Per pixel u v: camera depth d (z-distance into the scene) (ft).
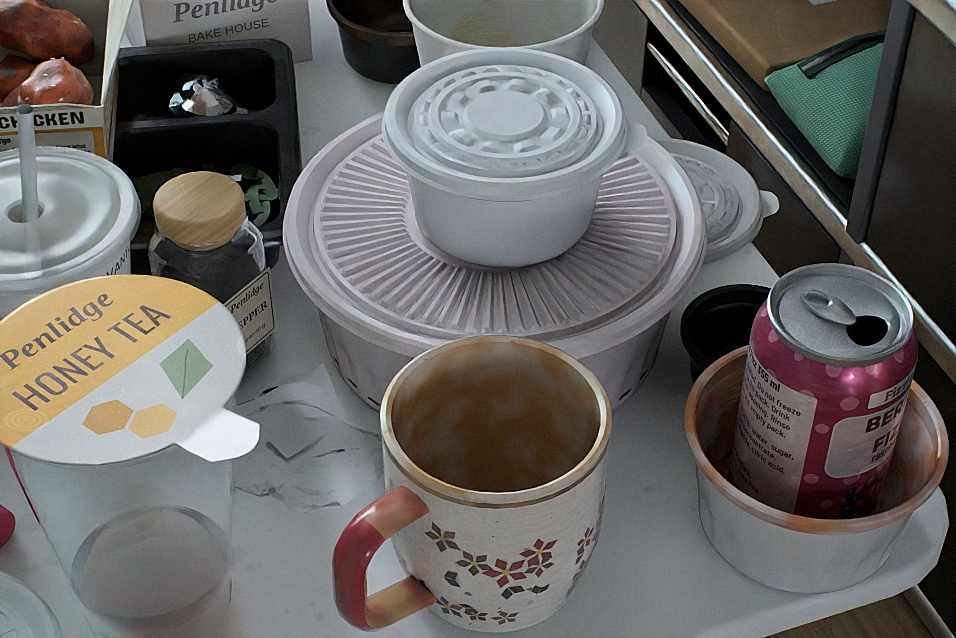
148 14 3.000
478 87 2.382
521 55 2.446
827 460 2.078
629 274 2.363
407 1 2.831
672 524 2.313
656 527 2.308
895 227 3.141
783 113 3.614
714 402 2.302
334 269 2.368
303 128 3.035
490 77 2.403
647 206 2.483
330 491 2.358
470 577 2.046
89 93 2.637
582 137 2.295
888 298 2.082
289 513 2.326
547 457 2.264
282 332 2.613
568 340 2.242
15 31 2.727
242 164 2.838
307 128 3.036
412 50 3.072
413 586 2.114
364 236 2.415
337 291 2.348
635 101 3.105
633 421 2.466
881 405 2.024
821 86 3.398
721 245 2.747
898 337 2.024
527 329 2.273
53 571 2.245
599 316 2.291
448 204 2.284
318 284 2.329
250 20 3.094
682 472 2.388
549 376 2.161
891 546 2.227
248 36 3.115
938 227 2.994
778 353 2.023
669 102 4.131
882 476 2.157
